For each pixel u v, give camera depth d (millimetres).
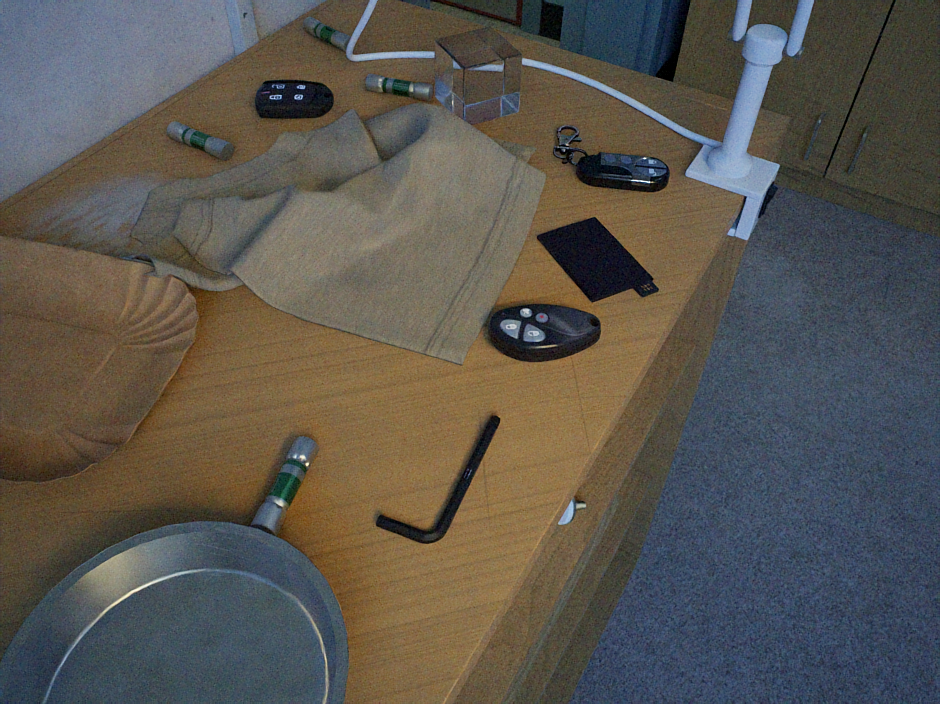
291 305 500
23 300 498
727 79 1812
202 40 685
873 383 1535
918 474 1399
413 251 535
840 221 1859
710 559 1281
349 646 362
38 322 485
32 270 503
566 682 1060
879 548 1302
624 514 986
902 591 1253
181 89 686
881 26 1590
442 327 491
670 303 513
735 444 1431
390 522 398
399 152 551
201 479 418
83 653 352
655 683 1149
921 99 1637
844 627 1212
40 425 435
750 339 1602
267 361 472
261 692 344
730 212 577
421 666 357
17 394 448
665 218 570
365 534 399
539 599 655
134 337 480
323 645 354
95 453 417
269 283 497
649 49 1827
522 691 842
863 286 1714
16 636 331
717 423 1461
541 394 461
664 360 831
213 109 647
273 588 373
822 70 1698
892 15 1568
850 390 1521
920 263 1769
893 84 1645
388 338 484
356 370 469
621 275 524
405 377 467
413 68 698
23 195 568
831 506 1352
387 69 696
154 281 491
